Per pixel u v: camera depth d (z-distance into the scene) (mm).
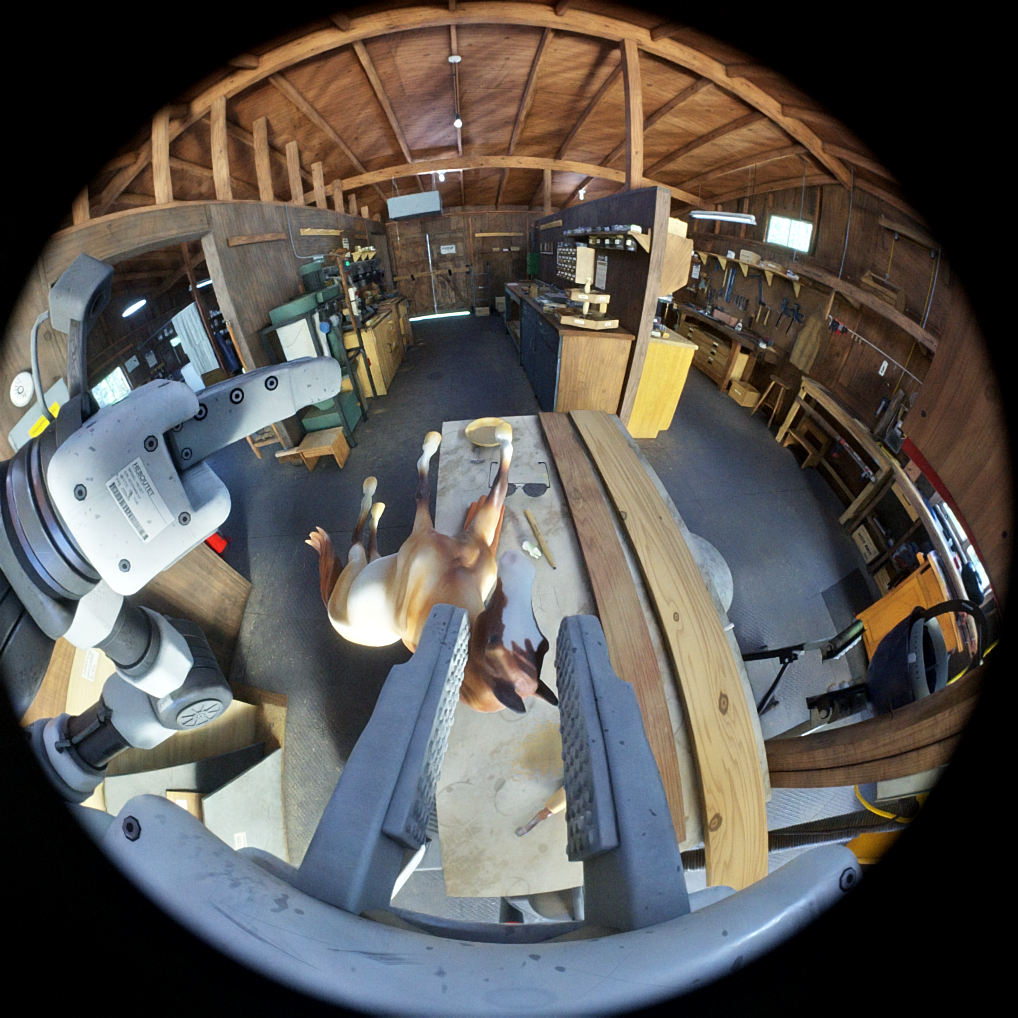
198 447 73
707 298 3193
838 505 1687
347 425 2184
